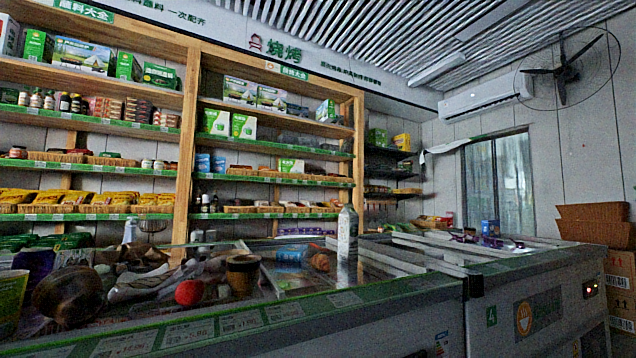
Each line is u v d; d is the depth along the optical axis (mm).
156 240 2295
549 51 2461
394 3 2220
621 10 2183
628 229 1906
